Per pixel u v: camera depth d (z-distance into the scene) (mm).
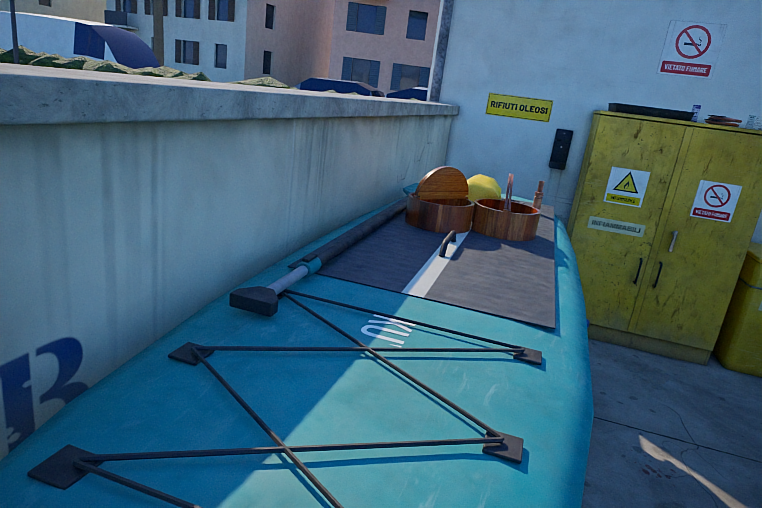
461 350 915
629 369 2878
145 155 897
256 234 1322
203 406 680
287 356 836
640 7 3114
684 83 3141
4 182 669
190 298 1107
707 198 2811
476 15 3397
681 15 3062
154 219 951
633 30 3153
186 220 1040
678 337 3032
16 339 732
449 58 3513
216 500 525
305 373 792
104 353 900
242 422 658
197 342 855
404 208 1932
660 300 3012
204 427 639
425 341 957
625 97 3254
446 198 1798
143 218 923
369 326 985
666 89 3177
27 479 526
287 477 573
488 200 1904
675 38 3097
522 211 1893
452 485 599
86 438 597
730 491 1997
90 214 810
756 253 2900
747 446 2302
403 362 867
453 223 1713
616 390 2636
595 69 3266
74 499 501
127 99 782
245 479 560
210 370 745
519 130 3491
